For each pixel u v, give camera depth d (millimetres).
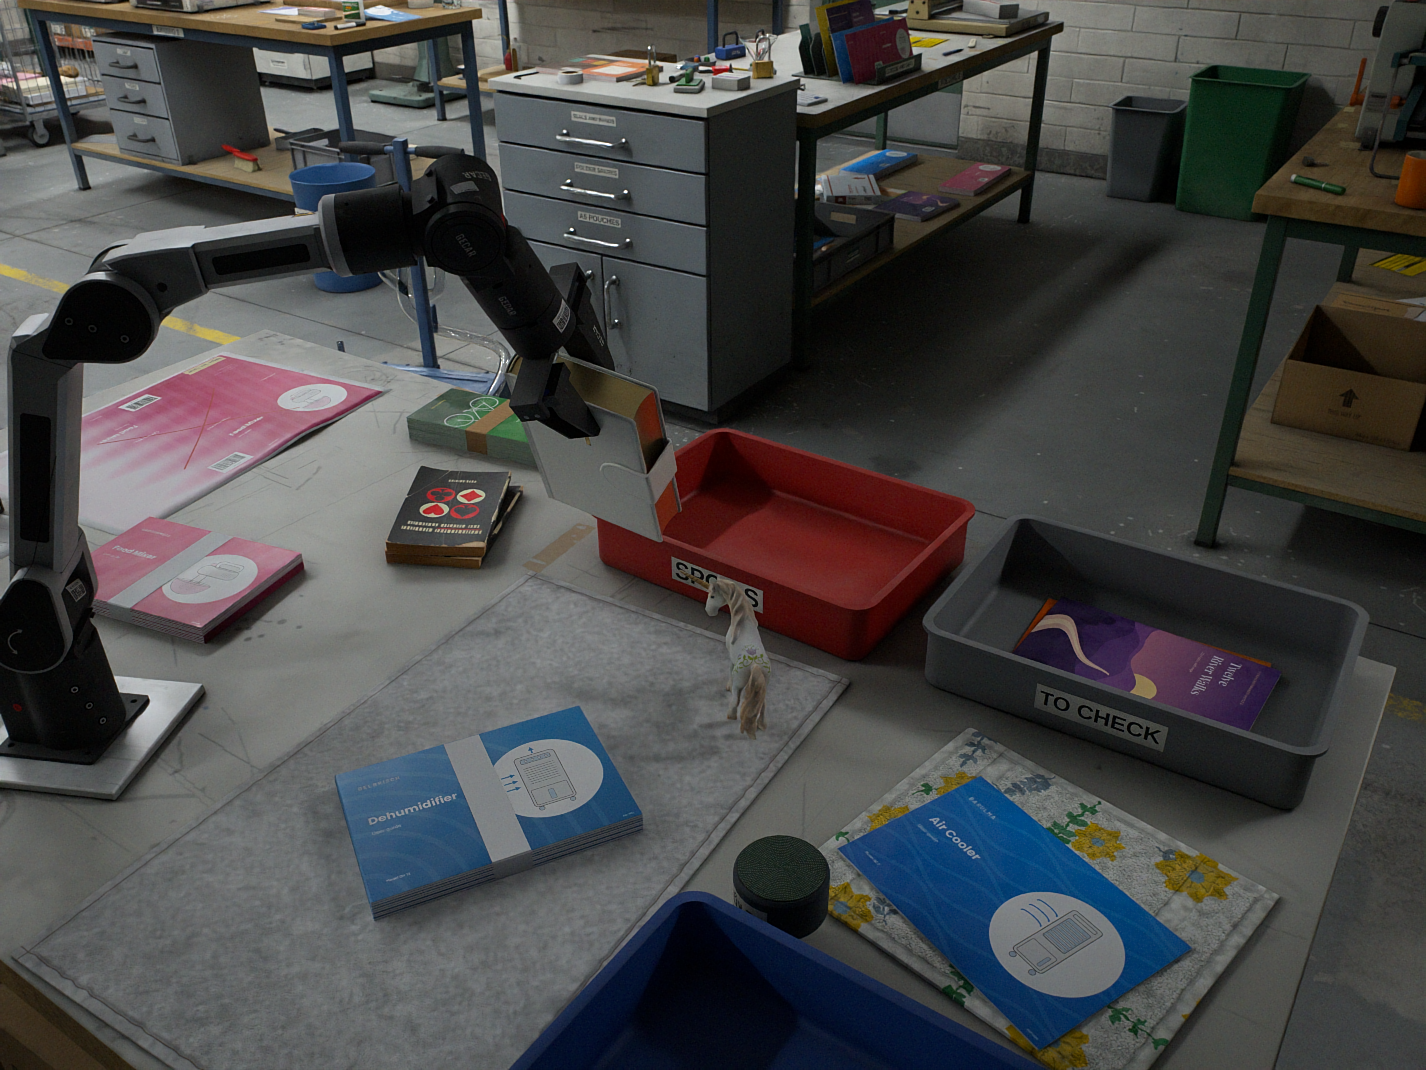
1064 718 1038
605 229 3381
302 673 1134
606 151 3262
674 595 1240
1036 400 3661
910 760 1022
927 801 974
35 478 908
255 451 1526
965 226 5184
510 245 908
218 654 1161
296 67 7723
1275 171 5174
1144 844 931
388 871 893
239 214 5451
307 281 4660
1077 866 910
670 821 959
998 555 1214
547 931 866
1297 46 5121
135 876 915
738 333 3476
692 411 3572
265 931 869
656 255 3321
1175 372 3831
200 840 947
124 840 951
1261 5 5129
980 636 1166
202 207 5554
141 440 1557
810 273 3715
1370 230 2440
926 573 1204
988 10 4633
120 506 1411
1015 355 3963
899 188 4894
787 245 3569
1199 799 978
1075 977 824
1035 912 872
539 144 3381
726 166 3185
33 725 1021
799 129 3497
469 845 914
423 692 1103
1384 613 2683
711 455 1423
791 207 3527
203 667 1143
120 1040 796
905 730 1055
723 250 3287
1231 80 5283
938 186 4914
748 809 974
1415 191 2369
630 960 770
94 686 1014
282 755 1031
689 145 3106
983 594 1206
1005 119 5945
